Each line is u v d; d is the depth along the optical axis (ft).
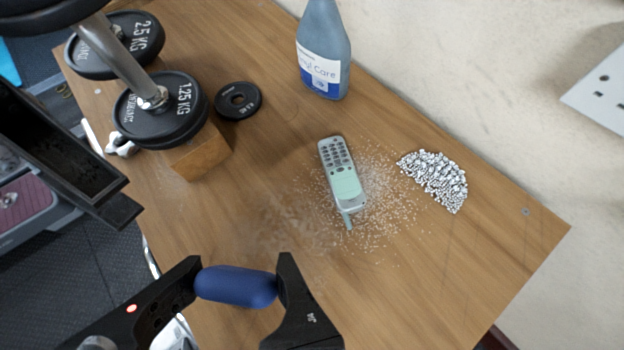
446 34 1.296
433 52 1.416
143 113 1.195
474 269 1.164
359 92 1.666
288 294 0.507
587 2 0.850
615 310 1.496
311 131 1.553
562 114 1.104
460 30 1.230
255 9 2.130
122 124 1.173
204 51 1.936
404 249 1.220
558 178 1.289
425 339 1.059
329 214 1.318
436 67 1.459
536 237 1.208
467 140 1.601
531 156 1.331
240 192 1.403
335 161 1.364
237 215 1.346
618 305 1.460
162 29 1.493
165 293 0.540
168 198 1.413
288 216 1.327
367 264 1.201
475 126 1.492
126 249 4.147
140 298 0.514
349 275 1.184
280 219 1.322
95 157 0.549
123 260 4.071
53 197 3.920
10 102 0.510
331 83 1.499
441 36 1.323
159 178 1.473
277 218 1.325
